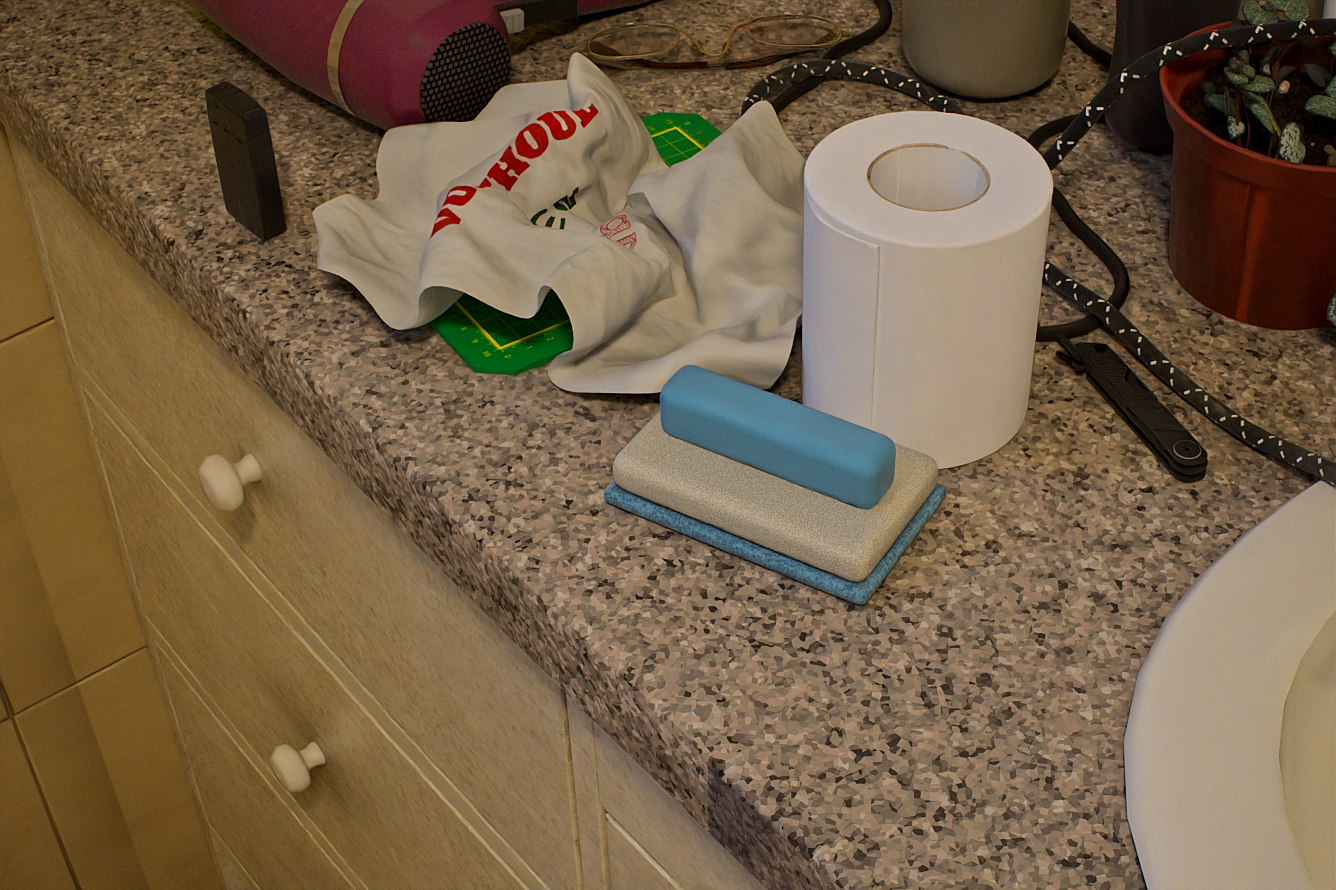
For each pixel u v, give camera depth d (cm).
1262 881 58.3
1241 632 66.2
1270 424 76.0
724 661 67.7
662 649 68.3
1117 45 87.3
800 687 66.7
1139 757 62.6
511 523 73.3
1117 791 62.7
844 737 65.0
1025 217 68.8
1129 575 70.1
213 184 91.4
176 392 106.1
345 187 90.7
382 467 77.7
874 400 73.0
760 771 64.0
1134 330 78.7
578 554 72.0
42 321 122.7
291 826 129.4
